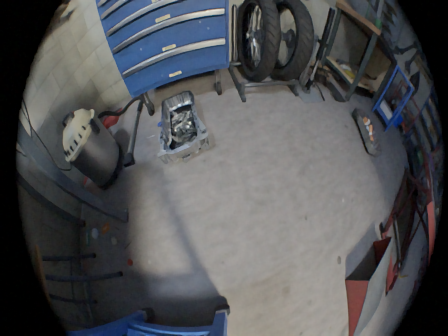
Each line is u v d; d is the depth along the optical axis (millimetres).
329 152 732
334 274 427
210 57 649
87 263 384
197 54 613
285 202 607
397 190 558
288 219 572
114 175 615
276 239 537
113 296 350
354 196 595
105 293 340
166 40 491
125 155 727
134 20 332
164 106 754
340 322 279
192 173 674
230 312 373
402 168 664
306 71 910
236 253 517
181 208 597
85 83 574
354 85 874
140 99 930
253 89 974
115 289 374
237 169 684
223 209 599
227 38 591
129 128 832
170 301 408
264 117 841
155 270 465
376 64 842
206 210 596
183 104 842
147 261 478
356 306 251
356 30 750
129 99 1007
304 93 983
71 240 335
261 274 474
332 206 583
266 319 379
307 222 560
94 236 444
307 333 308
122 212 517
